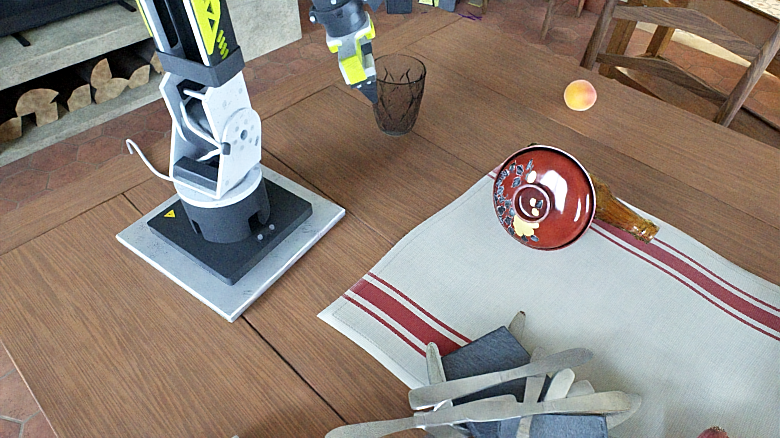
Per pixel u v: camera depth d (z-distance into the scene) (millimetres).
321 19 593
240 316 515
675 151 731
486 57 904
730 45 1063
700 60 2459
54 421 436
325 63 870
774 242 612
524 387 451
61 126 1869
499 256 581
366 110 776
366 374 476
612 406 439
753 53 1037
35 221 595
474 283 553
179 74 445
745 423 454
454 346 498
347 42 590
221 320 511
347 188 653
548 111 791
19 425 1152
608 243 600
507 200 575
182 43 450
